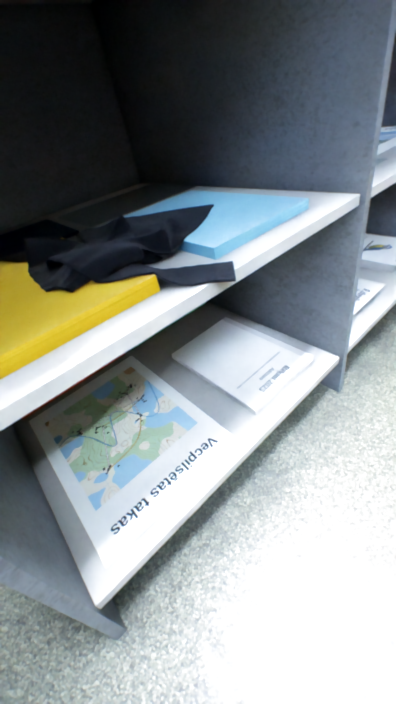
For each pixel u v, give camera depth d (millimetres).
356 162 480
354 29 401
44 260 436
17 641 508
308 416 750
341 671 421
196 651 462
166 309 317
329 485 615
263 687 422
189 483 542
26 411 255
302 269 667
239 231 414
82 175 835
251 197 538
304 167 546
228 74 559
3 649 503
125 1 640
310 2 419
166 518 503
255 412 628
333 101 460
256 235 428
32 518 427
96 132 820
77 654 482
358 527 550
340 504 585
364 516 562
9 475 459
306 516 579
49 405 764
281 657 442
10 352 268
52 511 547
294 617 472
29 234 649
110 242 395
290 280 709
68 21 700
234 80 556
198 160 724
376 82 412
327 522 565
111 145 856
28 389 254
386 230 1134
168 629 487
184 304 330
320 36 431
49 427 705
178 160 774
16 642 507
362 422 712
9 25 641
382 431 686
